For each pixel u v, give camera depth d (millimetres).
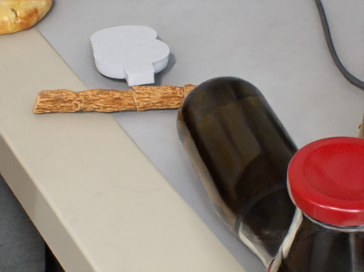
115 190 591
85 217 572
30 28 739
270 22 745
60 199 584
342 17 752
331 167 386
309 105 660
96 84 678
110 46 689
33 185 602
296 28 739
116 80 682
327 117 649
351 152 393
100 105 645
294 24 743
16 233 1209
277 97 667
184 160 612
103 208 578
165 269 539
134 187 593
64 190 591
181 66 697
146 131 636
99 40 698
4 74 690
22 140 630
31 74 690
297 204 379
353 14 755
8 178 655
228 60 703
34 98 667
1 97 668
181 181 596
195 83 680
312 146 396
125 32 708
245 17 751
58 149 623
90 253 548
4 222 1190
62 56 707
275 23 744
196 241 556
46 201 587
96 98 644
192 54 709
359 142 397
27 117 650
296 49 715
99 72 690
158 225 567
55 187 593
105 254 548
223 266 541
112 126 642
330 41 712
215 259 545
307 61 703
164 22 745
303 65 699
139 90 647
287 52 712
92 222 569
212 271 537
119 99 644
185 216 573
